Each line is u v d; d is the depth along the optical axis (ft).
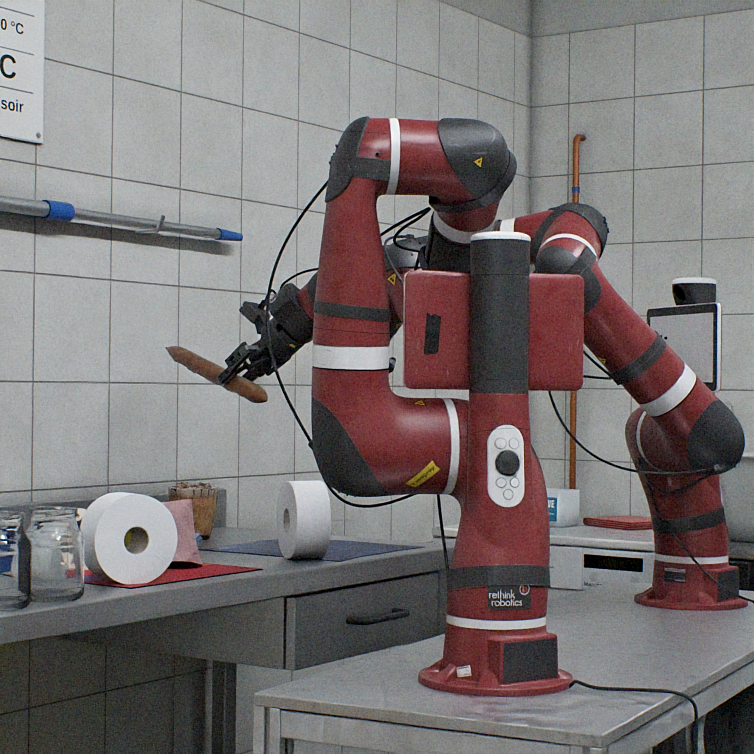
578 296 7.114
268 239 11.332
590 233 8.762
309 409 11.759
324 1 11.886
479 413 6.880
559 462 14.405
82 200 9.768
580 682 6.787
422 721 6.273
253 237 11.188
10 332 9.280
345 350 6.903
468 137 6.895
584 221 8.823
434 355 6.969
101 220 9.726
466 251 7.363
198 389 10.699
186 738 10.618
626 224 14.055
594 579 11.938
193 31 10.632
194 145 10.648
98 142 9.882
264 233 11.293
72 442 9.709
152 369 10.313
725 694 7.466
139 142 10.195
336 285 6.899
